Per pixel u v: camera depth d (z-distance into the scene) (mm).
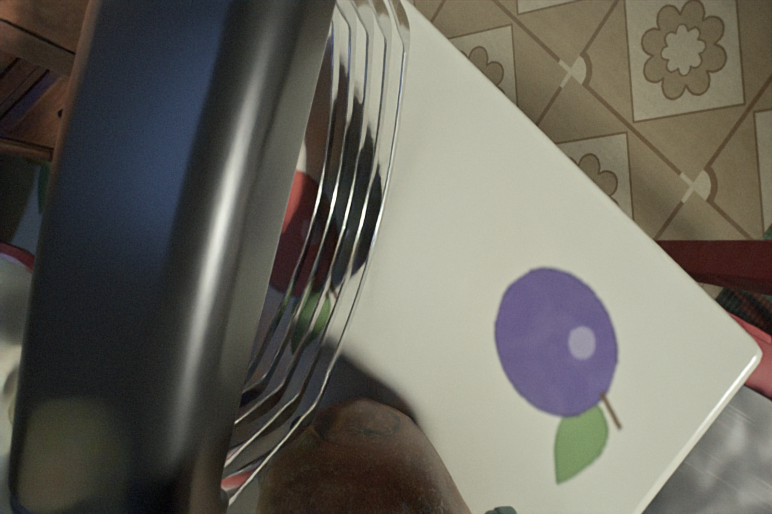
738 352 156
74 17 135
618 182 852
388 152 188
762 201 795
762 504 580
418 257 184
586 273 169
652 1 838
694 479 599
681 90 826
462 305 180
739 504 586
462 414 180
